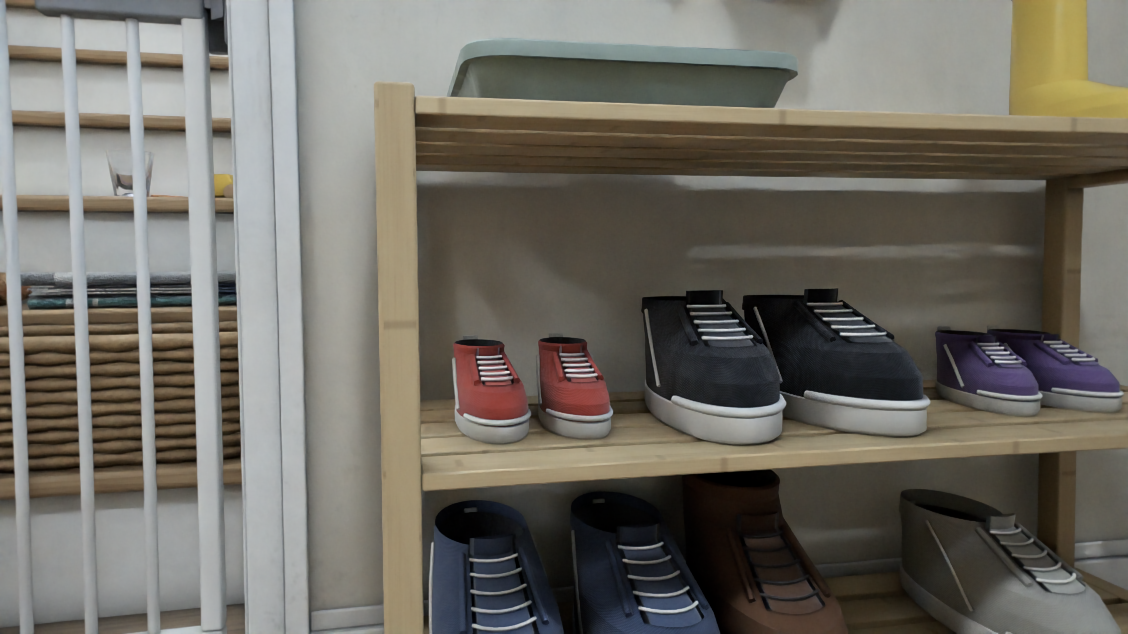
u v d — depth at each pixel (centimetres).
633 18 83.5
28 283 119.8
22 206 140.5
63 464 100.1
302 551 77.8
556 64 55.7
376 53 78.4
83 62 189.1
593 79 56.6
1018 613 69.2
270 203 76.2
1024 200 94.4
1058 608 67.0
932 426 64.9
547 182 82.5
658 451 56.2
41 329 117.8
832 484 91.2
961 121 57.2
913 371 60.9
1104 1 95.2
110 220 146.0
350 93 78.1
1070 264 90.3
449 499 82.2
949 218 92.5
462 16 79.9
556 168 76.5
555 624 60.9
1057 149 67.5
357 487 80.2
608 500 82.1
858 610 80.8
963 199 92.8
